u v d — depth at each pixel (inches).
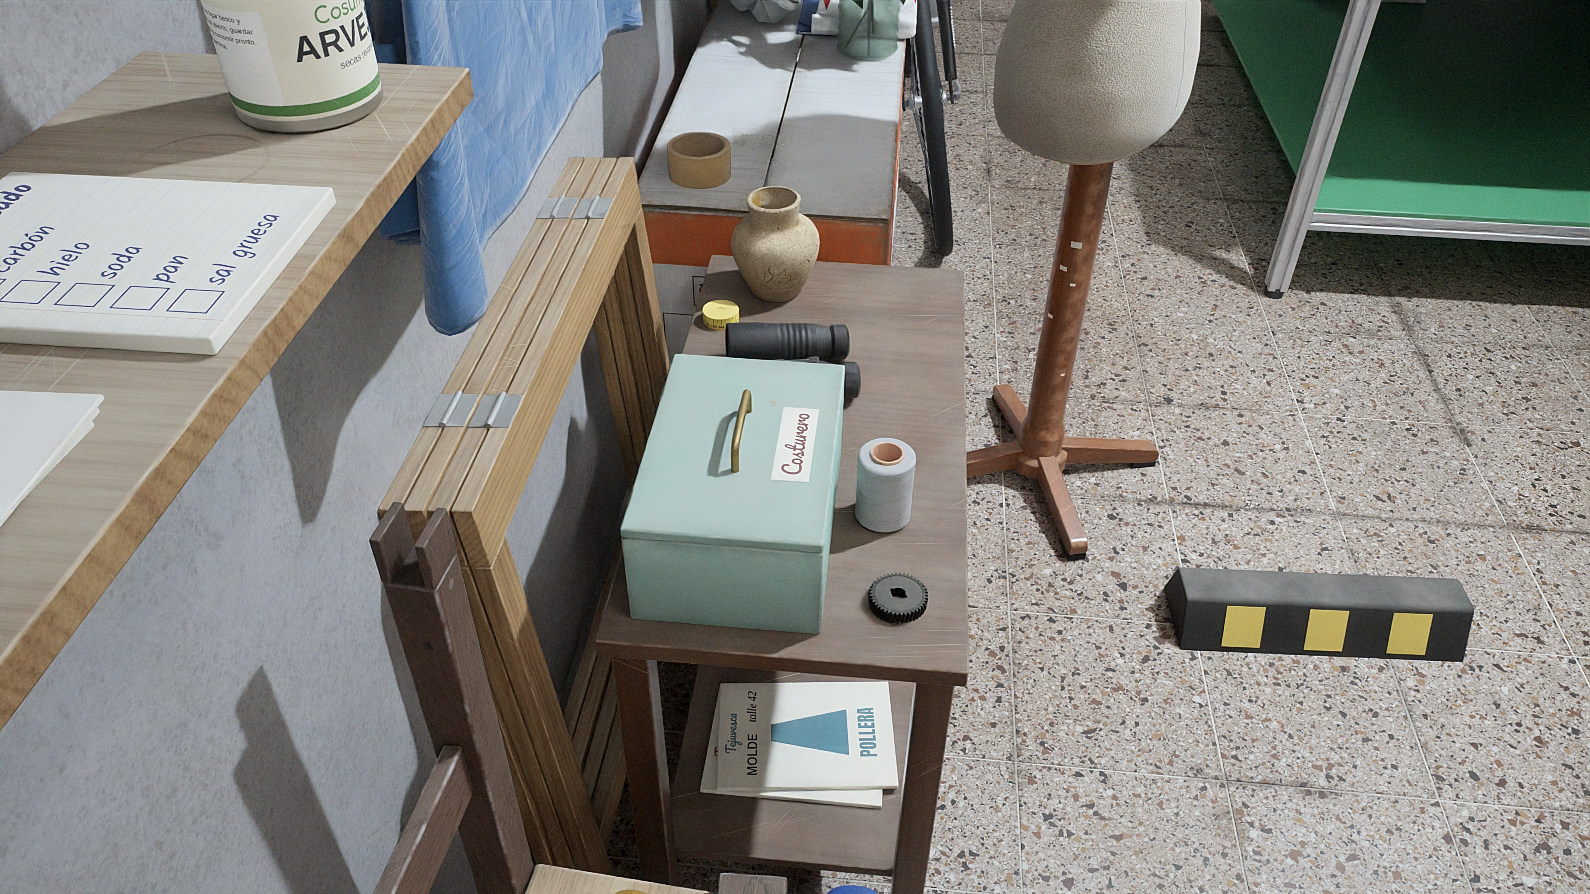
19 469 15.21
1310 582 75.31
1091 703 72.01
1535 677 73.93
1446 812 66.48
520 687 46.45
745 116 76.99
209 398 16.87
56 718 25.27
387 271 40.14
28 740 24.47
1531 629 76.97
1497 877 63.47
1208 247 113.67
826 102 78.62
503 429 43.86
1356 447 90.93
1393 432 92.38
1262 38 130.10
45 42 23.51
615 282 63.76
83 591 14.45
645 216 68.25
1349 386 96.90
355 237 21.02
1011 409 90.32
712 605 43.25
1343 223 101.94
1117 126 62.85
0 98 22.45
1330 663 74.61
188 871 30.74
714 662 43.46
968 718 71.05
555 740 49.24
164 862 29.63
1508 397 96.00
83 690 26.08
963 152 128.52
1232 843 64.84
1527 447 91.17
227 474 31.21
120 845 27.80
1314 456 90.06
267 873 34.91
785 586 42.23
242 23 21.80
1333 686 73.21
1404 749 69.70
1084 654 74.94
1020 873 63.39
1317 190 99.86
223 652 31.64
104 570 14.82
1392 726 70.95
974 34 154.64
